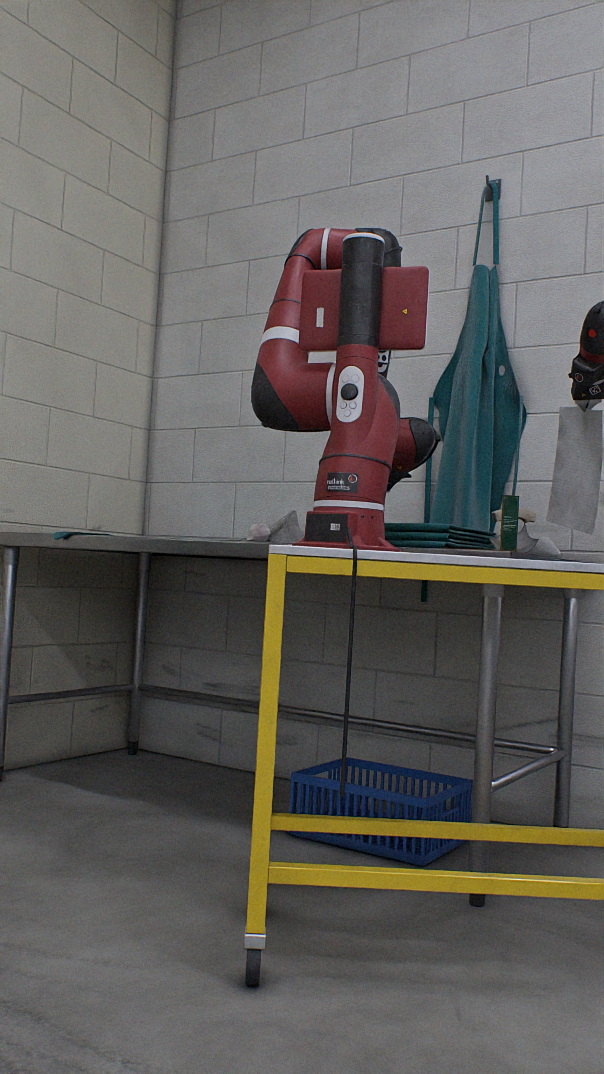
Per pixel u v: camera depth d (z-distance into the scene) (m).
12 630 2.894
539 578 1.601
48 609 3.158
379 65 3.111
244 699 3.151
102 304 3.331
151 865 2.167
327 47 3.229
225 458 3.358
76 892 1.964
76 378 3.235
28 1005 1.459
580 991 1.625
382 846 2.324
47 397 3.126
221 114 3.467
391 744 2.935
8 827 2.402
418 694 2.896
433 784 2.851
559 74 2.773
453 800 2.537
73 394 3.226
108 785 2.911
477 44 2.923
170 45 3.598
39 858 2.170
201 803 2.757
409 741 2.902
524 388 2.772
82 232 3.238
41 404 3.105
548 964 1.732
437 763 2.848
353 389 1.729
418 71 3.030
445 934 1.850
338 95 3.192
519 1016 1.517
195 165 3.520
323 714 2.969
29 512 3.076
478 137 2.902
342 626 3.056
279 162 3.309
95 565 3.341
